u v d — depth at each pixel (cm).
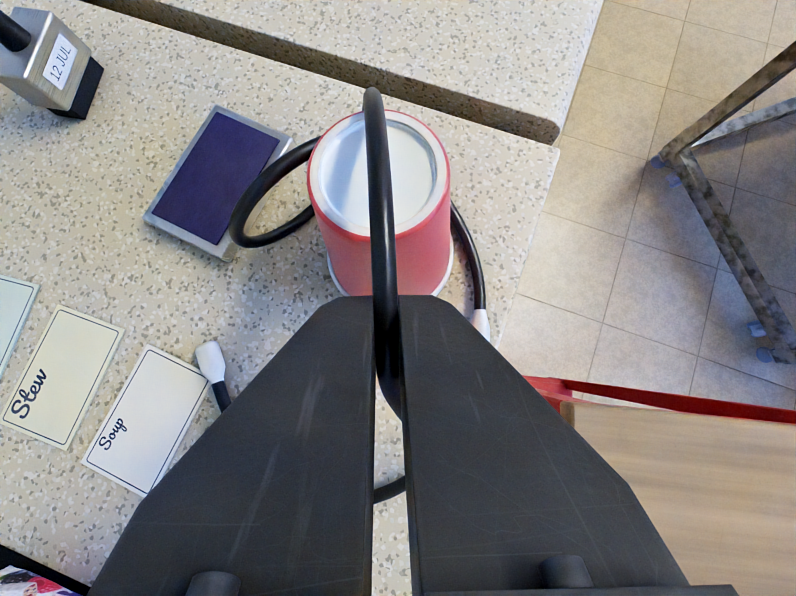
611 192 117.8
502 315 20.6
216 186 21.1
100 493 19.5
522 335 110.2
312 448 5.8
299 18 24.7
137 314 21.2
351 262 14.1
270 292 21.2
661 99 123.4
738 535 17.1
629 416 18.2
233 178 21.2
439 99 24.6
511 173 22.2
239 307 21.1
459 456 5.7
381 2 24.8
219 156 21.5
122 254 21.9
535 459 5.7
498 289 20.9
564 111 23.3
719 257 112.9
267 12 24.9
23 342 21.1
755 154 118.8
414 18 24.4
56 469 19.8
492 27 24.1
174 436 19.8
